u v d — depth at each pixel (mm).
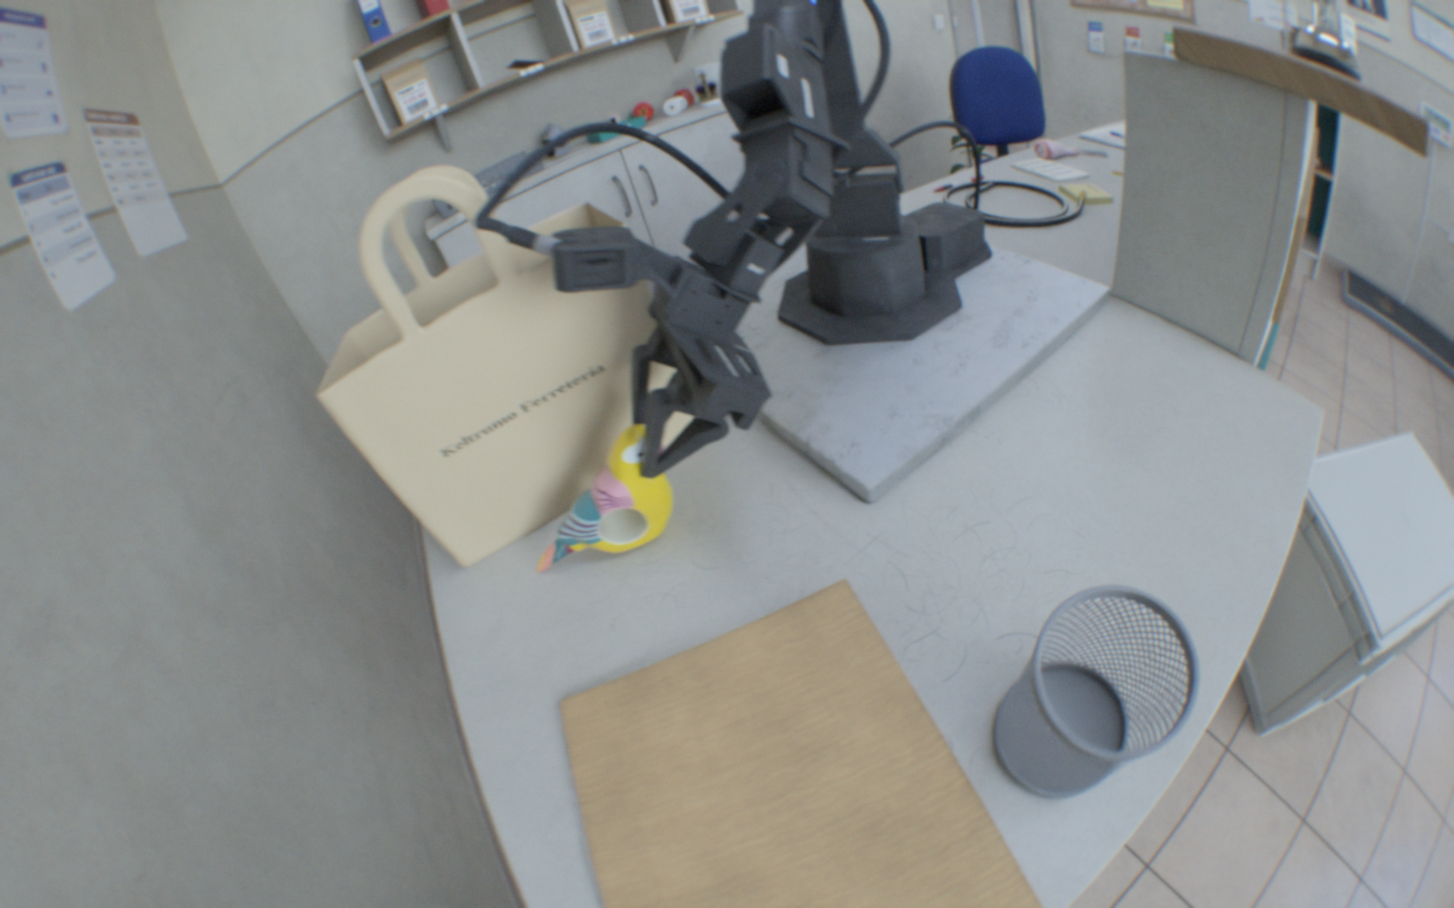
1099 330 465
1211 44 215
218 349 798
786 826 240
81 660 215
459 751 1000
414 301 425
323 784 530
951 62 2194
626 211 1534
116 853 128
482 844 807
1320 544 494
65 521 257
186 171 746
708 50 1638
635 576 398
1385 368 973
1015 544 331
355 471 1358
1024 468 374
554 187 1374
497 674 359
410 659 1072
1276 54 164
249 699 488
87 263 353
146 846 173
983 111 1648
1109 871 579
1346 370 1067
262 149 1008
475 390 366
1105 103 2328
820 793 249
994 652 284
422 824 688
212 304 814
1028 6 2234
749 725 289
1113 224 630
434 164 1388
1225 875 450
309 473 1053
